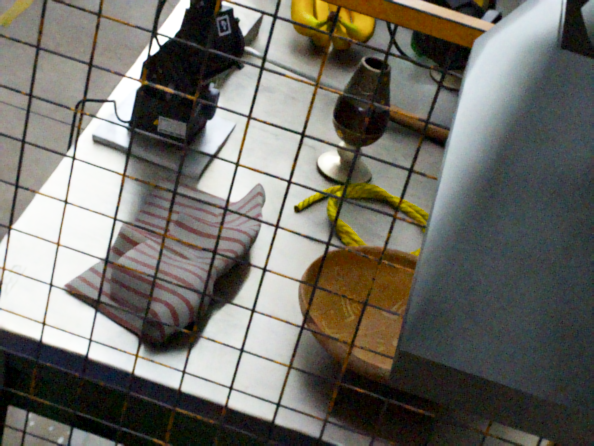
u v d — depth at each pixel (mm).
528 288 572
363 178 1961
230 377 1548
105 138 1882
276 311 1669
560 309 570
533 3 717
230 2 1145
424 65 1134
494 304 570
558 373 562
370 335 1649
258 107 2075
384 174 2000
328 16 2216
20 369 1585
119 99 1997
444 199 649
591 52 782
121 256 1661
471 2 1599
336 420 1531
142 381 1519
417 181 2006
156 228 1748
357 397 1572
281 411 1521
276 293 1699
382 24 2428
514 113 610
